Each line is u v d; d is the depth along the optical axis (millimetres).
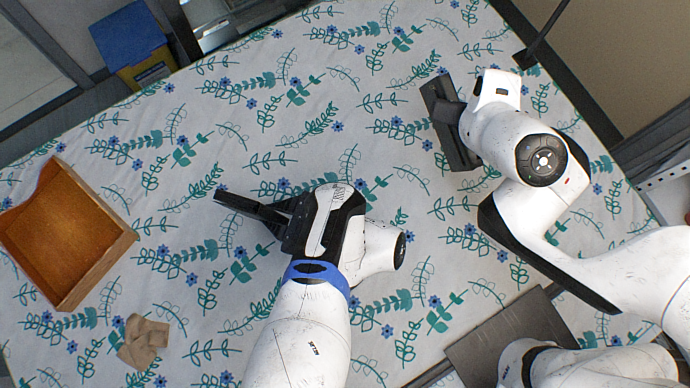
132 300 1023
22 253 1039
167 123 1161
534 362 832
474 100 632
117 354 954
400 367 996
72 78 1955
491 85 618
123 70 1690
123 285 1033
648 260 406
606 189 1139
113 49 1675
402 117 1183
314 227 592
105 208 1022
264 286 1043
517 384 876
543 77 1235
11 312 1000
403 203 1113
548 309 1007
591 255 1084
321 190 679
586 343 1018
